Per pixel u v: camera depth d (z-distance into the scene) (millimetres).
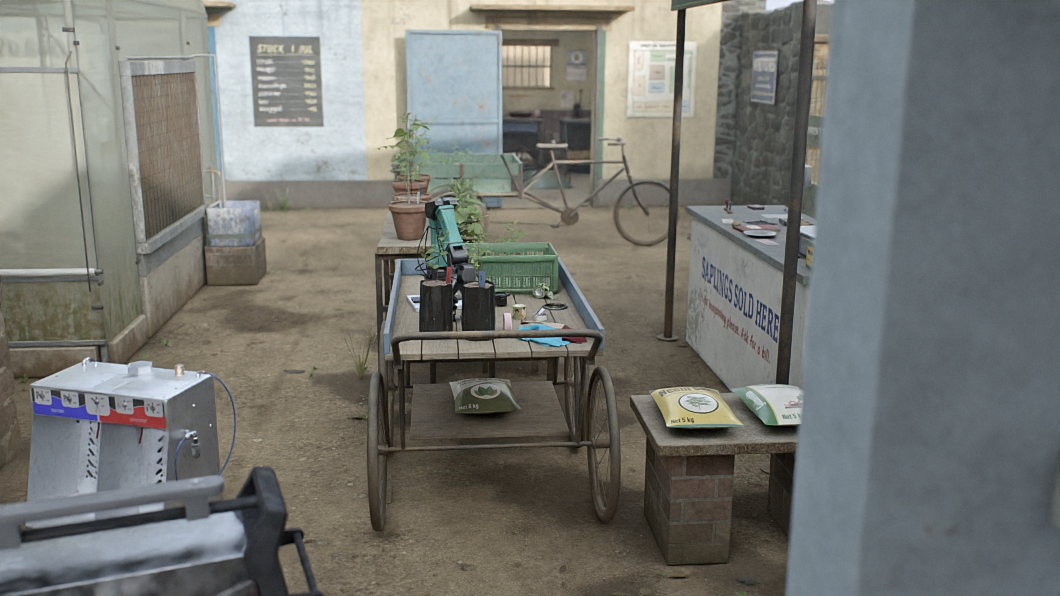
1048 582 1268
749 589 3285
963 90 1100
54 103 5043
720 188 11627
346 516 3780
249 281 7538
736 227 5133
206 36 7863
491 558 3473
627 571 3386
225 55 10755
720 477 3359
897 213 1128
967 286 1158
